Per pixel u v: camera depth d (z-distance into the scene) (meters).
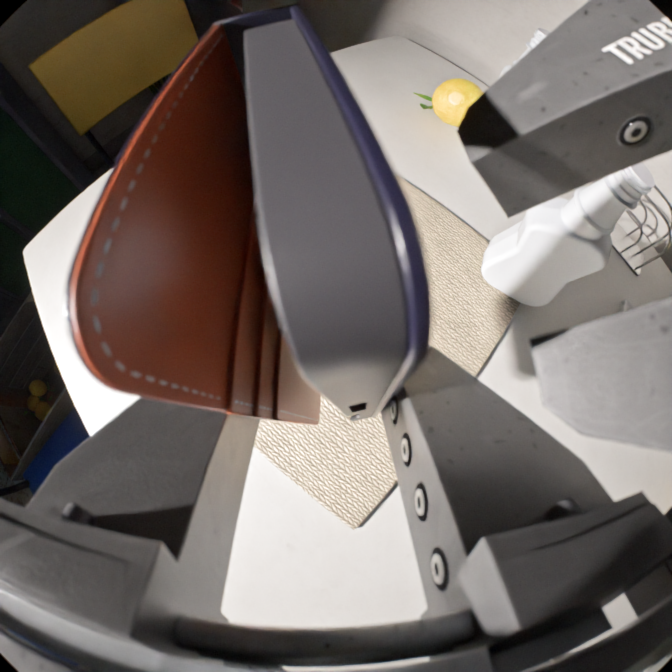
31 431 0.805
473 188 0.323
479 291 0.287
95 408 0.250
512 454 0.053
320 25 0.546
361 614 0.217
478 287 0.288
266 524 0.235
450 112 0.306
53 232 0.296
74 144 0.984
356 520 0.235
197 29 0.906
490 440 0.057
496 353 0.277
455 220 0.306
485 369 0.273
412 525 0.061
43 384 0.879
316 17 0.530
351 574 0.227
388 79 0.372
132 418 0.059
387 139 0.336
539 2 0.226
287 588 0.221
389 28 0.443
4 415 0.722
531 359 0.277
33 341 0.816
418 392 0.073
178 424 0.059
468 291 0.286
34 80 0.613
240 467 0.071
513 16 0.272
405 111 0.352
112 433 0.054
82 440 0.485
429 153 0.333
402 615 0.217
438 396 0.071
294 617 0.214
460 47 0.383
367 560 0.230
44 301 0.273
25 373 0.841
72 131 0.927
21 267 0.869
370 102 0.354
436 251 0.295
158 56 0.505
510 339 0.281
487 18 0.304
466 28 0.344
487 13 0.296
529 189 0.057
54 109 0.779
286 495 0.242
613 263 0.312
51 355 0.931
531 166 0.050
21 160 0.599
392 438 0.085
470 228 0.304
